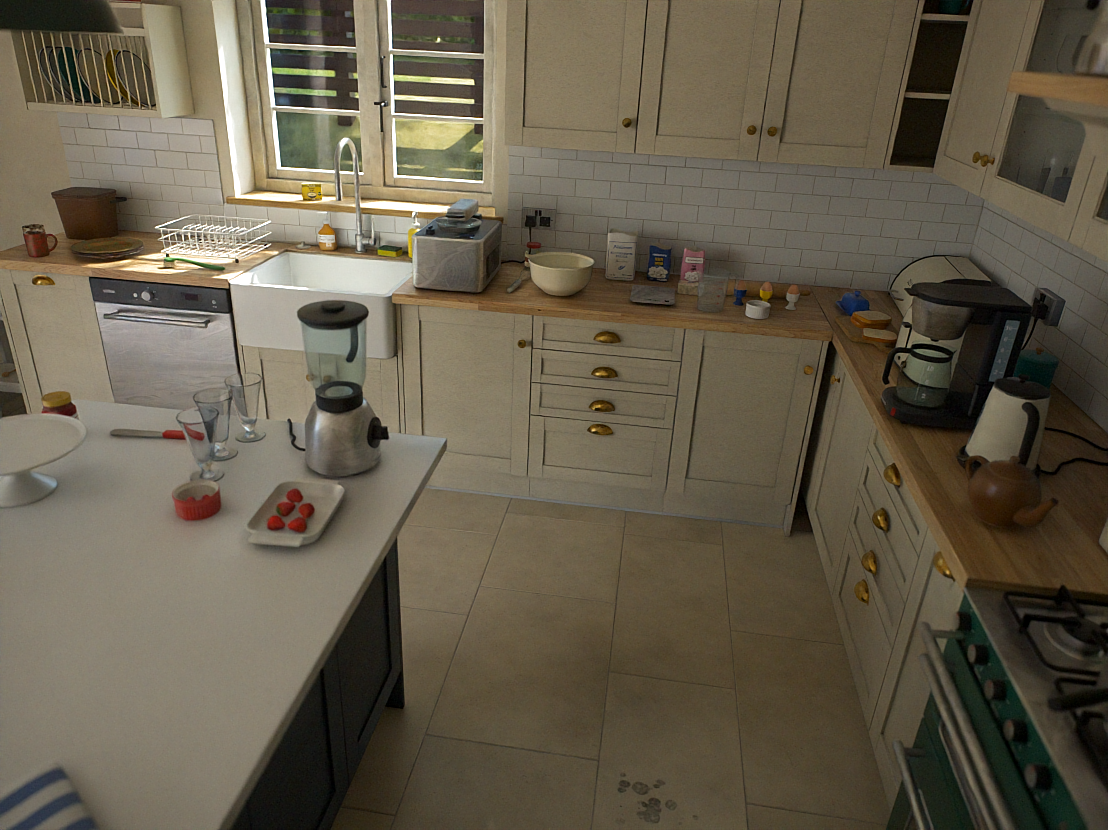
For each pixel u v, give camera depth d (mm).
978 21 2598
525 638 2679
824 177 3244
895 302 3212
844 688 2534
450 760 2217
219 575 1458
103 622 1331
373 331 3120
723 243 3410
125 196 3707
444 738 2287
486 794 2123
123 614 1351
